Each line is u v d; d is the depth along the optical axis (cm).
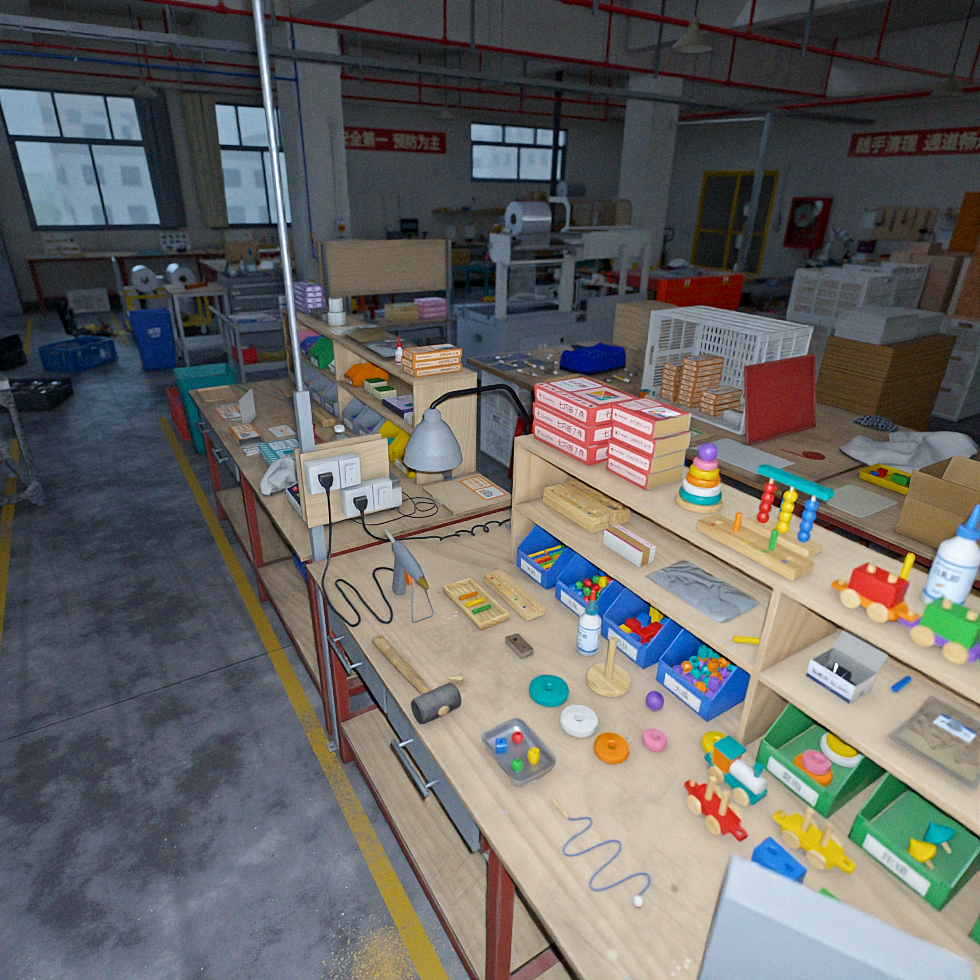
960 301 553.6
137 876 182.5
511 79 689.6
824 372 505.4
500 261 545.1
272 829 196.5
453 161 1228.7
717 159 1289.6
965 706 113.4
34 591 307.8
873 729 108.1
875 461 271.7
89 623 286.3
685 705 139.9
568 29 741.5
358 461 180.0
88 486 414.5
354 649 172.0
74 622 286.8
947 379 562.0
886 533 218.9
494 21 694.1
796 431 309.5
